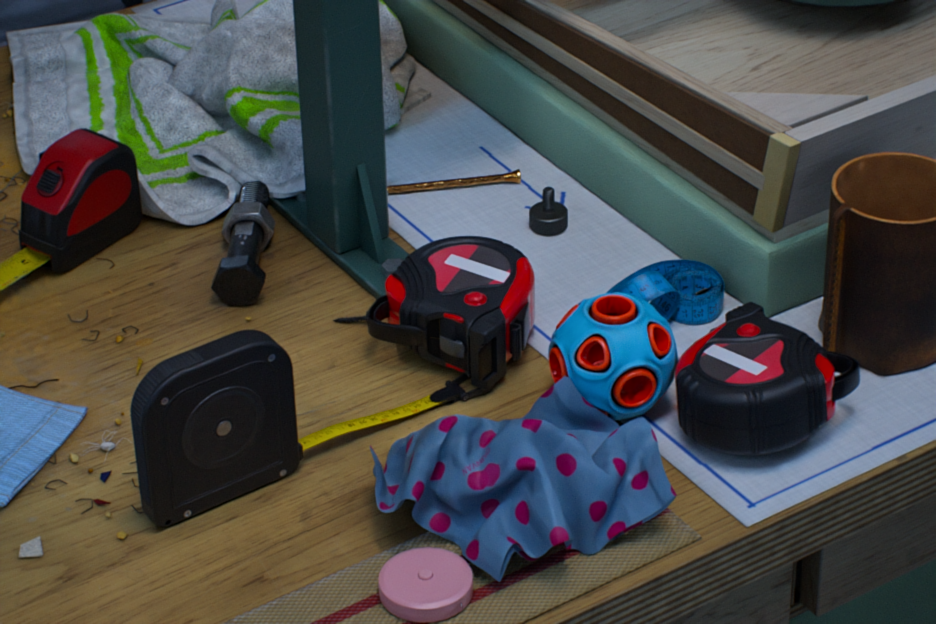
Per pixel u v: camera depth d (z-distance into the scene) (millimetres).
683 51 1697
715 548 1365
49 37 1849
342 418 1468
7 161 1714
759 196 1508
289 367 1382
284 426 1401
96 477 1427
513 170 1689
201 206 1653
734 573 1385
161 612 1331
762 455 1429
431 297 1484
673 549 1362
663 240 1606
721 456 1429
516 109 1711
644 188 1604
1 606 1338
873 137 1509
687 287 1554
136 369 1512
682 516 1388
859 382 1438
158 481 1365
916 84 1523
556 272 1587
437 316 1476
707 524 1382
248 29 1692
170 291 1580
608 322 1423
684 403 1420
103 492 1415
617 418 1439
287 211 1640
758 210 1514
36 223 1582
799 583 1566
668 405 1470
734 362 1422
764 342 1439
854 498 1415
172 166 1695
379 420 1453
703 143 1540
